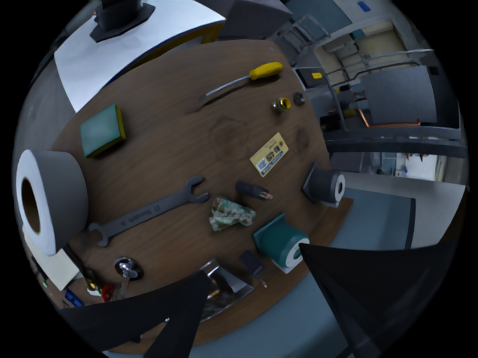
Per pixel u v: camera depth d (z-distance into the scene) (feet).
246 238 0.859
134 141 0.521
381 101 0.825
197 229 0.706
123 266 0.471
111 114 0.385
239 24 1.979
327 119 1.550
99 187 0.436
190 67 0.594
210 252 0.750
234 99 0.739
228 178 0.767
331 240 1.000
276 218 0.922
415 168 3.382
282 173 0.947
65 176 0.221
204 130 0.683
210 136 0.700
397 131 0.697
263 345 0.408
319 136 1.148
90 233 0.385
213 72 0.660
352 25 2.082
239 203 0.812
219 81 0.684
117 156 0.483
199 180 0.672
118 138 0.435
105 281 0.382
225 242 0.791
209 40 0.945
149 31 0.442
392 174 5.001
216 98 0.691
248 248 0.876
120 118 0.451
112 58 0.373
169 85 0.562
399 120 0.707
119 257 0.472
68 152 0.295
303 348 0.264
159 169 0.597
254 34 2.643
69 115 1.278
